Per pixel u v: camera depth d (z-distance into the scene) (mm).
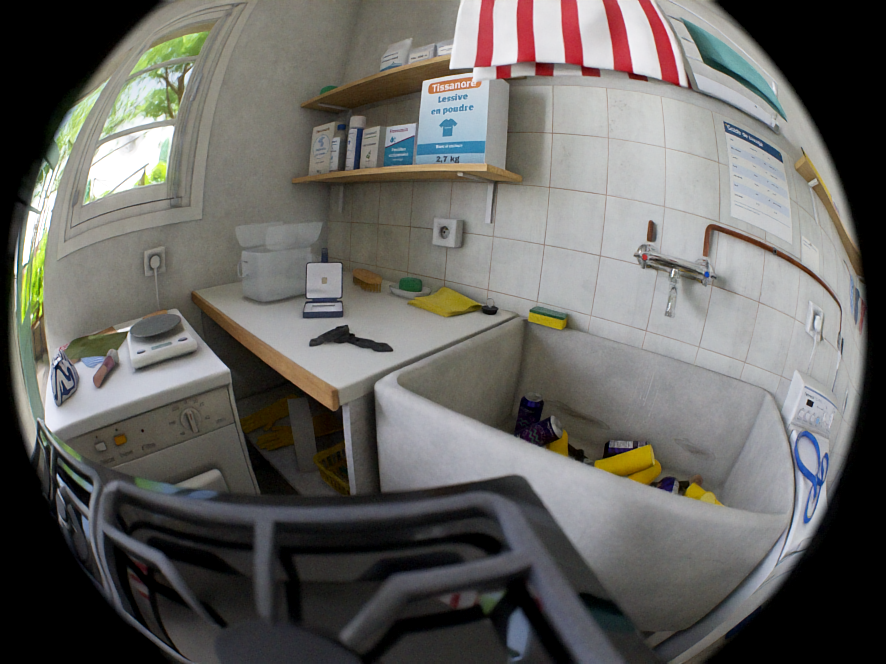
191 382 494
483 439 425
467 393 740
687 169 585
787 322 471
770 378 526
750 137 410
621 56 270
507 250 941
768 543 148
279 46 868
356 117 1006
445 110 777
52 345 430
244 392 1224
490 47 368
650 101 581
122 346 560
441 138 806
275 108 1002
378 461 588
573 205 798
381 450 560
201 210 917
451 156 803
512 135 842
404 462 529
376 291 1063
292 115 1072
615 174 709
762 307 528
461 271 1047
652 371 725
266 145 1041
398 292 1023
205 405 528
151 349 514
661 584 285
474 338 746
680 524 271
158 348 523
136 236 741
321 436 1084
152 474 429
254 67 841
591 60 295
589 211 776
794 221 384
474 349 718
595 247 790
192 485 486
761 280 518
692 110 512
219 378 541
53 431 168
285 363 571
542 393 923
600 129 694
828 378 307
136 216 711
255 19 692
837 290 226
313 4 842
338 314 809
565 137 757
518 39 337
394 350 655
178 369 522
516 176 830
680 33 385
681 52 221
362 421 565
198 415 510
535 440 779
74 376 340
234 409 583
